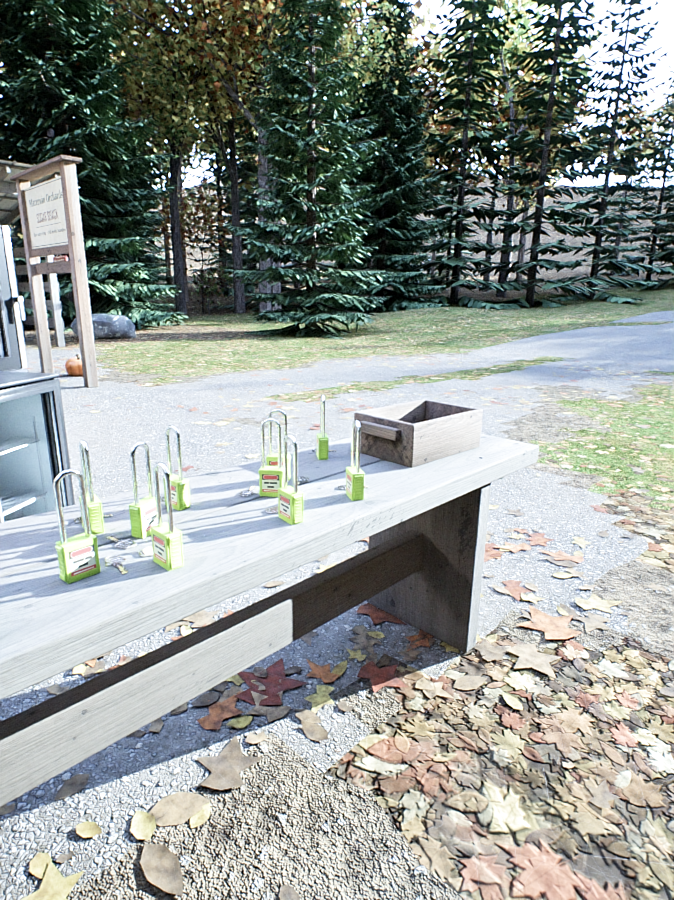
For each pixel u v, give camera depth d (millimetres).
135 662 787
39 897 709
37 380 1412
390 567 1162
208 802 848
